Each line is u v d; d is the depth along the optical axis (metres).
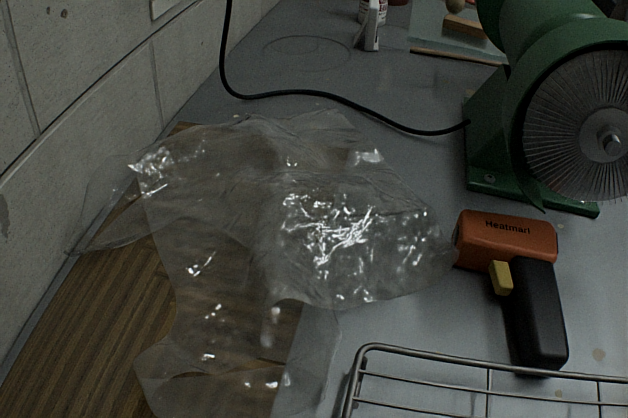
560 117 0.336
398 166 0.533
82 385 0.317
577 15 0.368
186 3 0.557
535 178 0.415
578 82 0.312
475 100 0.586
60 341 0.342
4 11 0.267
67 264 0.403
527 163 0.407
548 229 0.409
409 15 0.907
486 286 0.413
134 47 0.467
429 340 0.370
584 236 0.467
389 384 0.341
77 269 0.398
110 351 0.342
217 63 0.713
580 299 0.403
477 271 0.426
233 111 0.598
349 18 0.866
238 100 0.619
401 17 0.894
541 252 0.389
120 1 0.414
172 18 0.532
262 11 0.868
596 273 0.428
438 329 0.378
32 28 0.304
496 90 0.539
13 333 0.346
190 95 0.643
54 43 0.337
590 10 0.375
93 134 0.431
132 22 0.448
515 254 0.394
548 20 0.383
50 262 0.395
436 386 0.312
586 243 0.459
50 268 0.396
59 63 0.351
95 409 0.304
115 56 0.435
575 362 0.353
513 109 0.332
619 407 0.317
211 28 0.656
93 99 0.417
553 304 0.355
